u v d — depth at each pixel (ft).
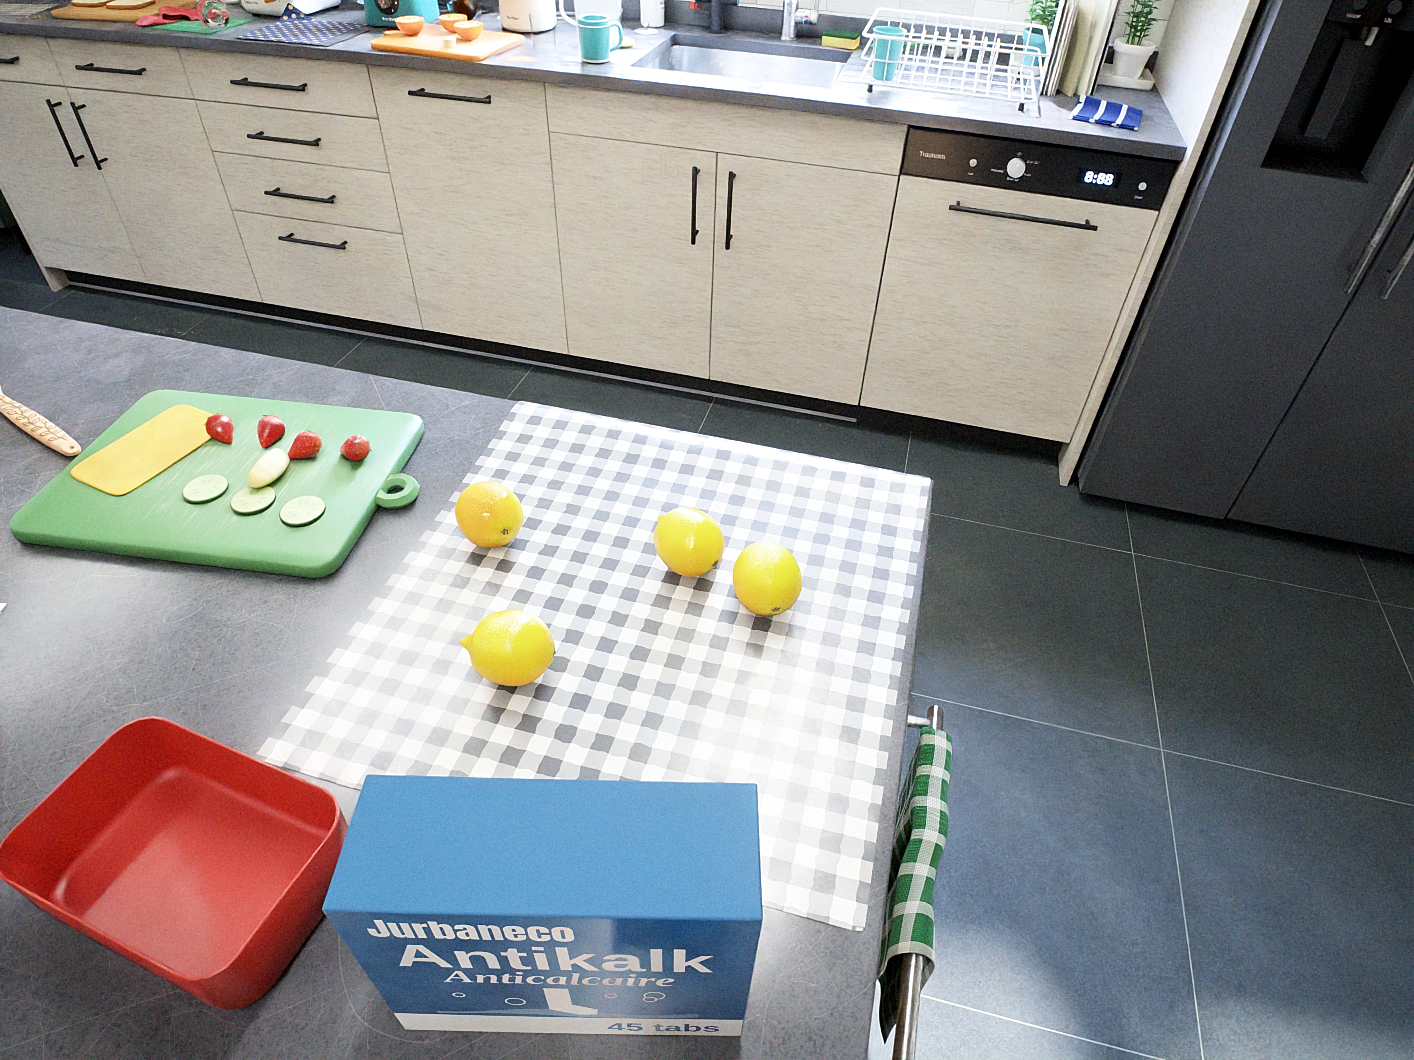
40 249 9.435
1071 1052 4.255
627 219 7.352
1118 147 5.907
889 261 6.986
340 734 2.072
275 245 8.531
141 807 1.898
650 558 2.570
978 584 6.747
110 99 7.889
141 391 3.141
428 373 8.742
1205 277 5.982
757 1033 1.614
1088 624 6.466
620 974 1.383
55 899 1.727
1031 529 7.262
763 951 1.729
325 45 6.975
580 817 1.344
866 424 8.334
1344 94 5.274
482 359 8.977
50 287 9.801
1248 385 6.409
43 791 1.923
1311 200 5.477
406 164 7.551
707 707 2.174
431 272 8.254
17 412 2.948
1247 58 5.254
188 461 2.755
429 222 7.888
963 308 7.083
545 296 8.094
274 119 7.590
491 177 7.422
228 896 1.758
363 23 7.638
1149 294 6.463
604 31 6.628
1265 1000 4.458
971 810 5.267
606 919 1.231
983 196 6.451
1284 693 6.025
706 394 8.608
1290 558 7.103
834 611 2.436
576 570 2.521
